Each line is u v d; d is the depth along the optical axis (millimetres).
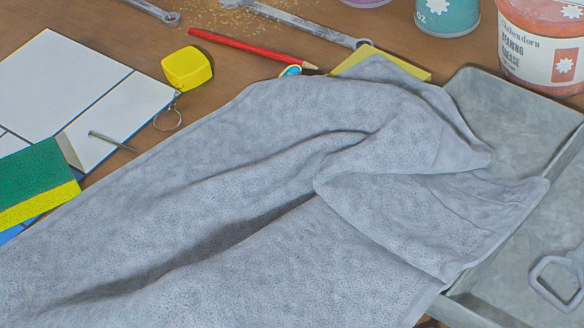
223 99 777
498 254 663
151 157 726
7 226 680
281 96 736
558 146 733
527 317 628
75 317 565
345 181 650
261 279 543
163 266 653
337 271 593
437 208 660
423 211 657
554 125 738
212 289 509
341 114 710
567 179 710
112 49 824
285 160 675
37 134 749
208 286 510
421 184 675
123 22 850
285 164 674
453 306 599
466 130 723
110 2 872
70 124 756
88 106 770
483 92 760
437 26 820
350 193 641
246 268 539
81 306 573
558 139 739
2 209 666
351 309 585
